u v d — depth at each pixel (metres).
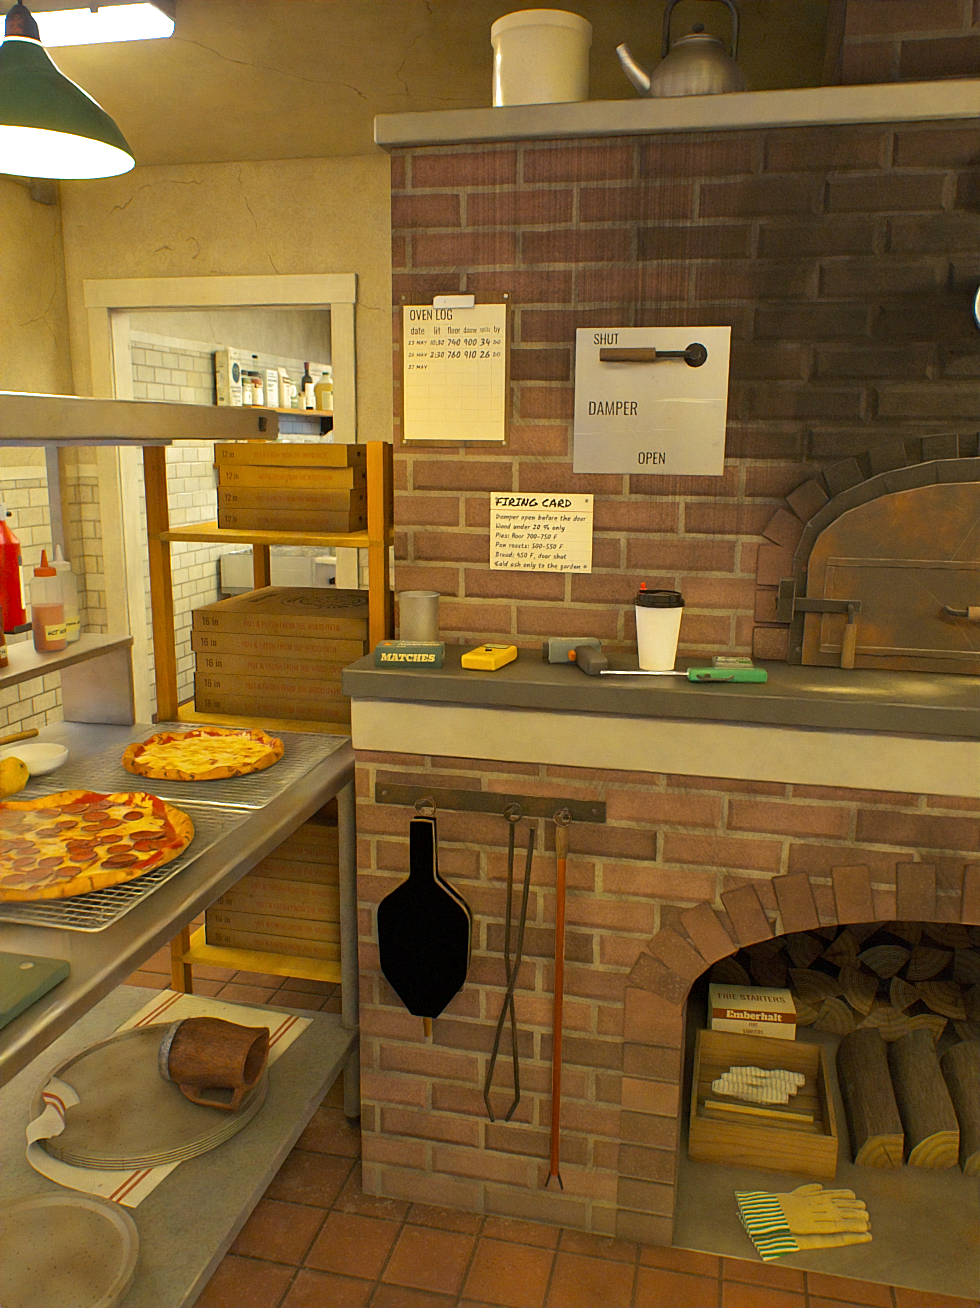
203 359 5.448
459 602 2.094
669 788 1.823
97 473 4.444
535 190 1.913
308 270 4.085
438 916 1.895
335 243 4.042
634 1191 1.979
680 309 1.897
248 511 2.345
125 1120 1.915
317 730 2.286
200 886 1.488
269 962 2.446
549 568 2.036
